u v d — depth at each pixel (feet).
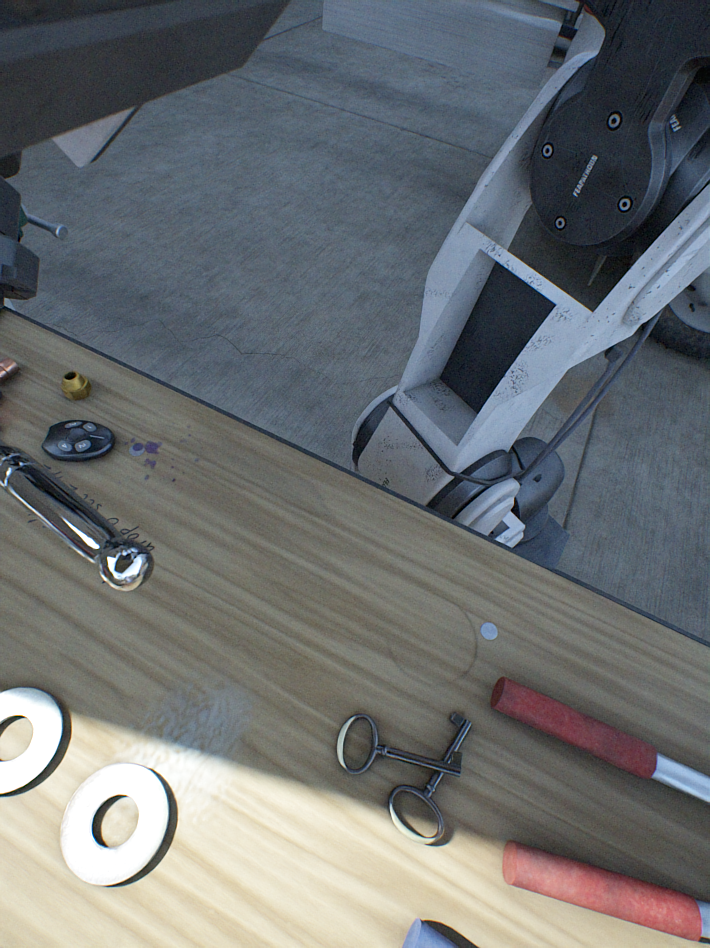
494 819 0.953
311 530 1.269
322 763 0.979
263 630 1.116
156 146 7.314
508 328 1.451
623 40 0.922
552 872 0.855
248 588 1.167
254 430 1.432
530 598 1.223
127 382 1.487
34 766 0.916
